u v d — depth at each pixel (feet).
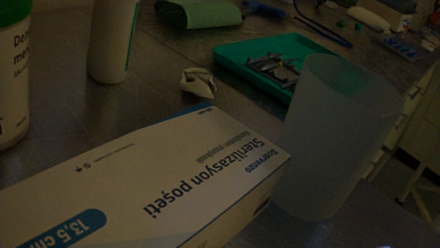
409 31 5.808
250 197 1.006
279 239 1.148
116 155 0.938
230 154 1.072
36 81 1.522
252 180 1.000
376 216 1.356
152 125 1.089
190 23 2.465
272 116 1.801
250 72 1.990
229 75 2.059
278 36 2.700
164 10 2.587
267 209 1.254
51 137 1.255
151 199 0.846
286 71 2.298
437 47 5.601
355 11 4.708
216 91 1.863
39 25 2.027
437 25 7.812
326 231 1.226
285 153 1.148
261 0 3.922
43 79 1.551
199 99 1.754
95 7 1.521
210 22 2.588
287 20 3.470
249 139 1.161
